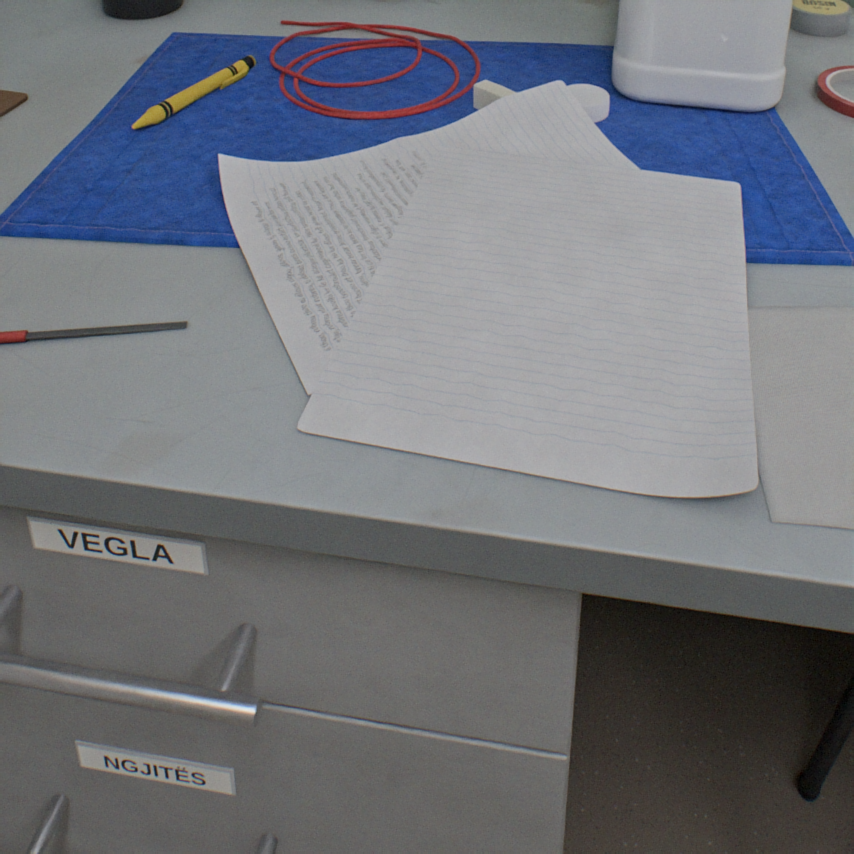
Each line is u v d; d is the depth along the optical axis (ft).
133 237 1.965
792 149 2.348
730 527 1.355
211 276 1.871
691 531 1.348
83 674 1.498
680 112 2.526
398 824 1.721
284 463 1.449
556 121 2.397
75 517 1.557
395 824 1.722
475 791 1.654
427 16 3.185
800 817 3.347
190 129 2.397
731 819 3.339
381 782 1.684
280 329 1.725
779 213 2.082
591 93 2.502
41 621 1.667
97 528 1.552
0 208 2.082
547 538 1.334
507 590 1.467
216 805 1.785
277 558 1.519
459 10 3.241
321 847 1.782
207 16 3.157
